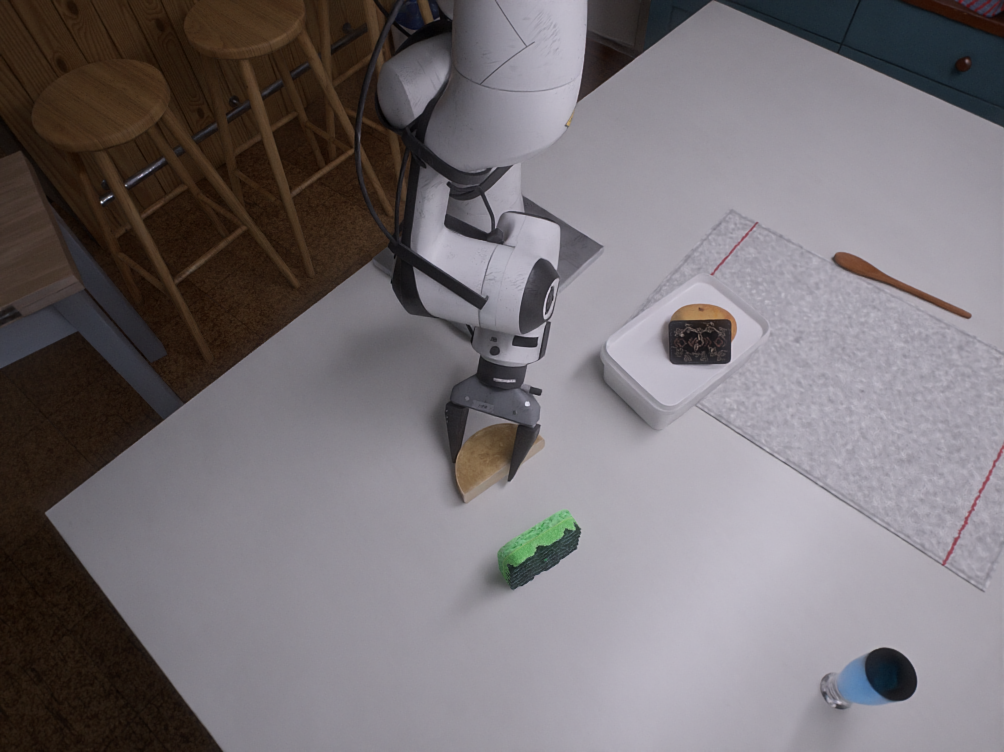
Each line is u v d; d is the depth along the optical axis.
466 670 0.814
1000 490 0.908
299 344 1.067
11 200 1.453
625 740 0.771
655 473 0.939
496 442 0.939
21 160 1.520
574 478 0.939
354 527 0.910
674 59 1.420
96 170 2.212
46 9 1.851
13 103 1.913
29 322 1.402
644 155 1.270
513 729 0.780
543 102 0.543
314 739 0.779
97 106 1.602
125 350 1.575
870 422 0.966
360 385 1.025
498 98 0.539
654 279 1.116
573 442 0.967
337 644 0.833
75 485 1.917
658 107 1.341
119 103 1.605
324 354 1.056
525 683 0.805
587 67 2.845
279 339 1.073
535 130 0.561
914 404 0.979
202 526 0.916
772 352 1.032
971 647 0.811
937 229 1.158
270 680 0.813
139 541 0.907
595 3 2.590
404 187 2.422
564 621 0.841
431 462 0.957
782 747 0.763
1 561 1.807
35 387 2.091
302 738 0.780
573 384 1.017
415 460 0.959
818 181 1.224
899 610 0.836
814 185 1.219
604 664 0.814
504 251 0.735
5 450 1.980
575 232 1.150
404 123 0.805
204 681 0.814
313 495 0.935
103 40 2.012
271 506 0.928
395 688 0.806
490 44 0.510
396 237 0.700
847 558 0.871
